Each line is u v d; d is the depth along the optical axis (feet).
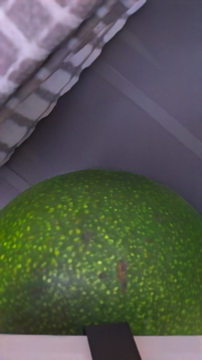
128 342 0.347
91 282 0.433
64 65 0.569
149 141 0.654
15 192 0.693
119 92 0.642
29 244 0.448
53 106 0.602
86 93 0.647
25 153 0.677
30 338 0.361
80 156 0.670
